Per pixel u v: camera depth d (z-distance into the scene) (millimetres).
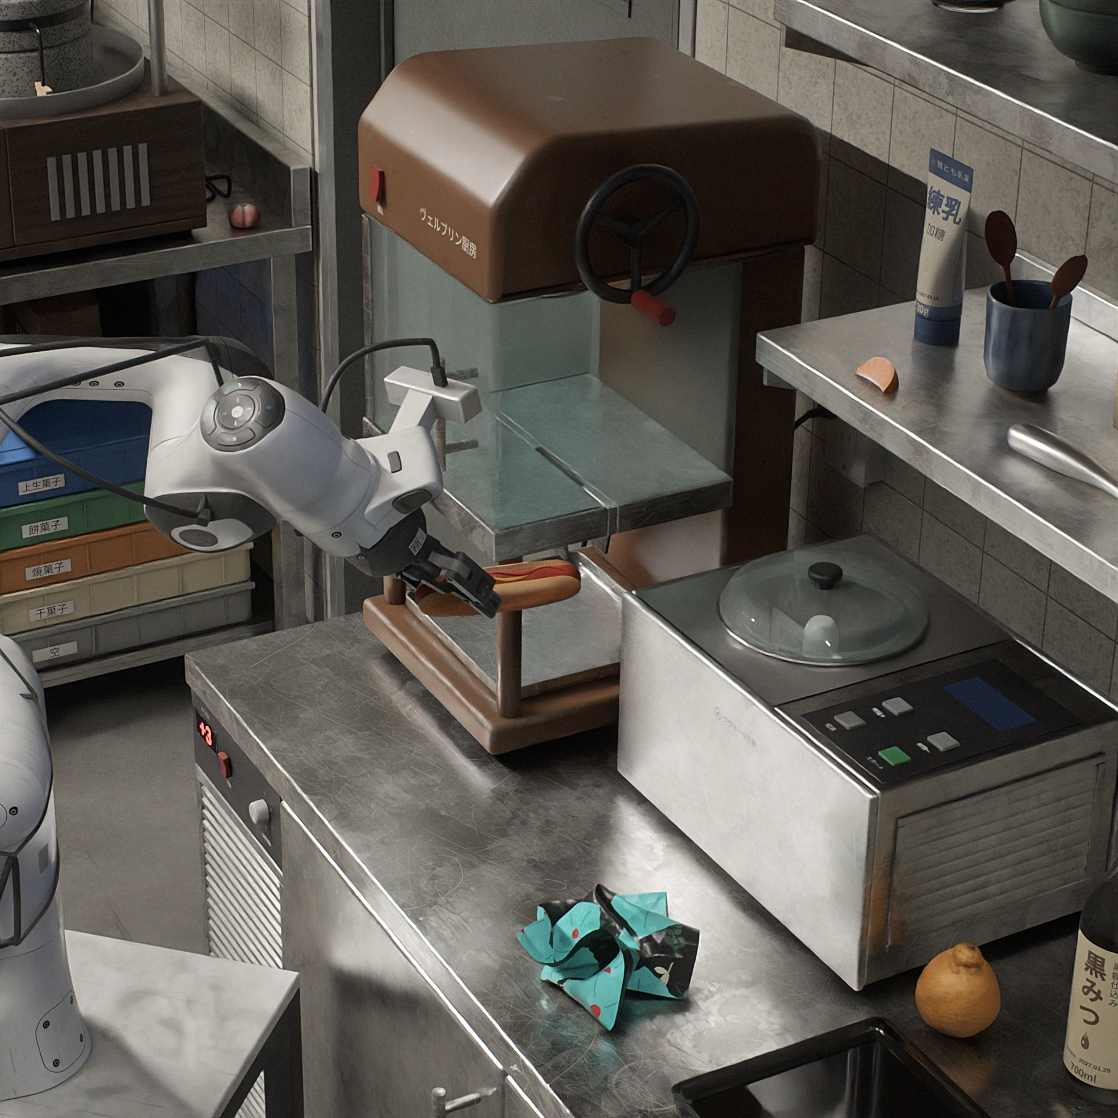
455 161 2442
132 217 3817
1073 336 2353
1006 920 2360
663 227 2462
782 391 2629
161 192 3823
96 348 2248
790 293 2584
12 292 3749
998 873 2327
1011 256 2240
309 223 3929
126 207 3807
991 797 2280
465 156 2435
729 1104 2173
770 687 2362
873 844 2230
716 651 2417
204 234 3891
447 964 2344
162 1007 2578
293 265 3947
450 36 3623
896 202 2617
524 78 2531
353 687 2760
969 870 2307
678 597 2505
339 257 3900
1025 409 2215
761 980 2330
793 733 2296
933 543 2682
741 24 2799
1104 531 2022
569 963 2293
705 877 2467
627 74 2570
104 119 3736
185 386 2249
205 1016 2567
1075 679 2384
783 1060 2218
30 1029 2444
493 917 2407
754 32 2780
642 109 2468
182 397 2244
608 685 2681
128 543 4126
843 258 2720
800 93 2727
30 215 3742
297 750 2651
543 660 2719
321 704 2729
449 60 2567
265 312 3991
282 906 2721
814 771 2276
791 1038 2259
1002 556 2582
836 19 2143
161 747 4187
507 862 2484
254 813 2694
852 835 2244
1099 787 2343
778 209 2516
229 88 4133
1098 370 2288
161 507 2156
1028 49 2070
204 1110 2445
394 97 2559
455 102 2486
